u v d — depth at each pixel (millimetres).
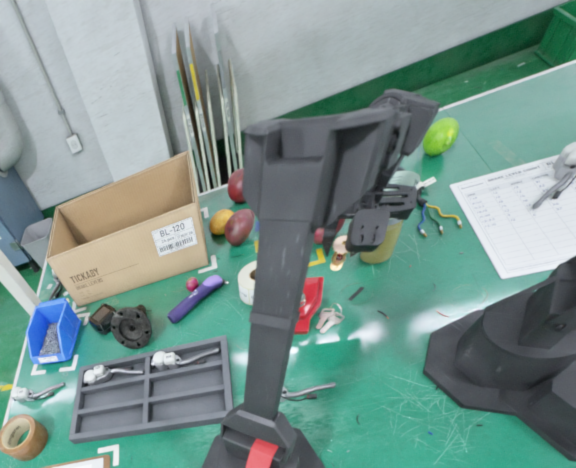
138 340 754
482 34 1872
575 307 365
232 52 1942
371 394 555
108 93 1924
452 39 1890
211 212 907
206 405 642
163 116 2130
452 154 717
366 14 1811
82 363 819
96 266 811
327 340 625
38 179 2549
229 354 685
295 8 1794
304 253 246
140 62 1810
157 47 1927
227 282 765
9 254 2456
